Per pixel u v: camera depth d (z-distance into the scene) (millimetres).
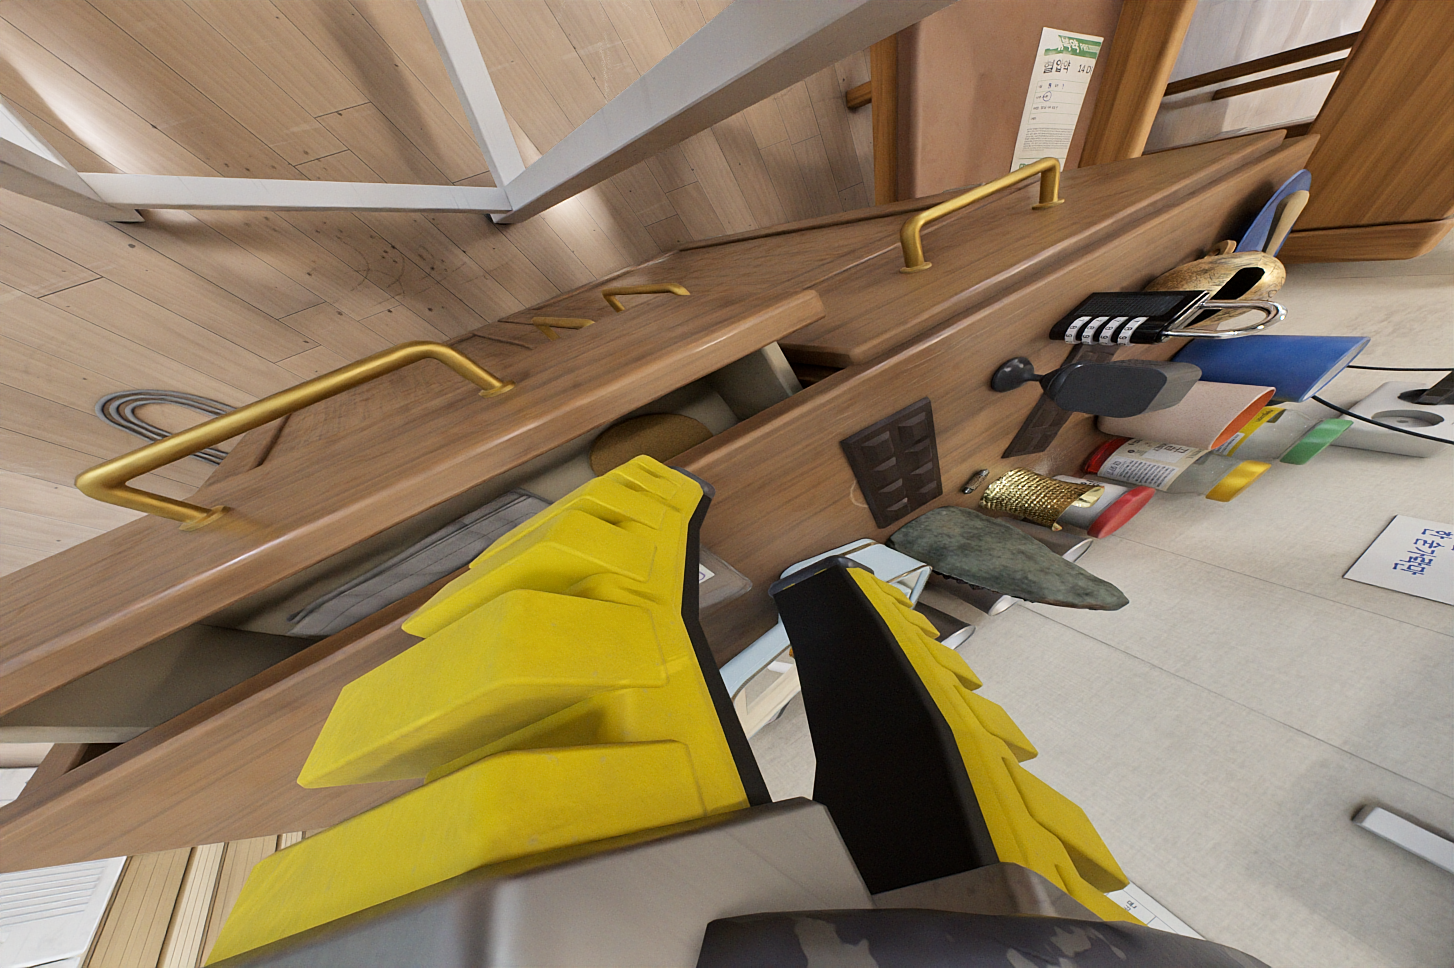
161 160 505
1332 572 361
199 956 980
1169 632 362
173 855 1086
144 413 624
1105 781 302
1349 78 298
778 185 870
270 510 155
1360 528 382
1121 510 381
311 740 171
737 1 223
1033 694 356
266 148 536
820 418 205
